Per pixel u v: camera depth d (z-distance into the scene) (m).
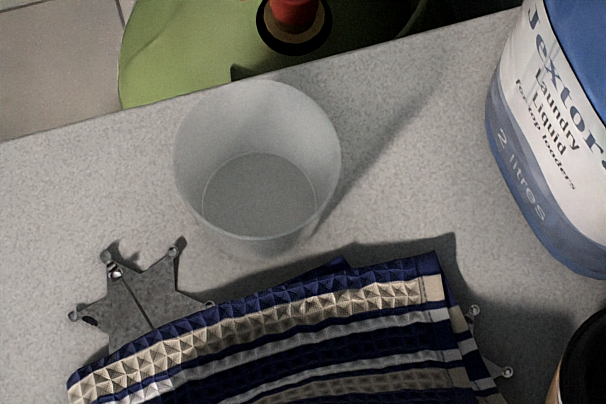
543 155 0.556
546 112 0.531
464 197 0.629
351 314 0.602
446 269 0.619
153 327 0.604
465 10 1.225
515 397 0.603
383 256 0.621
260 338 0.597
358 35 1.065
